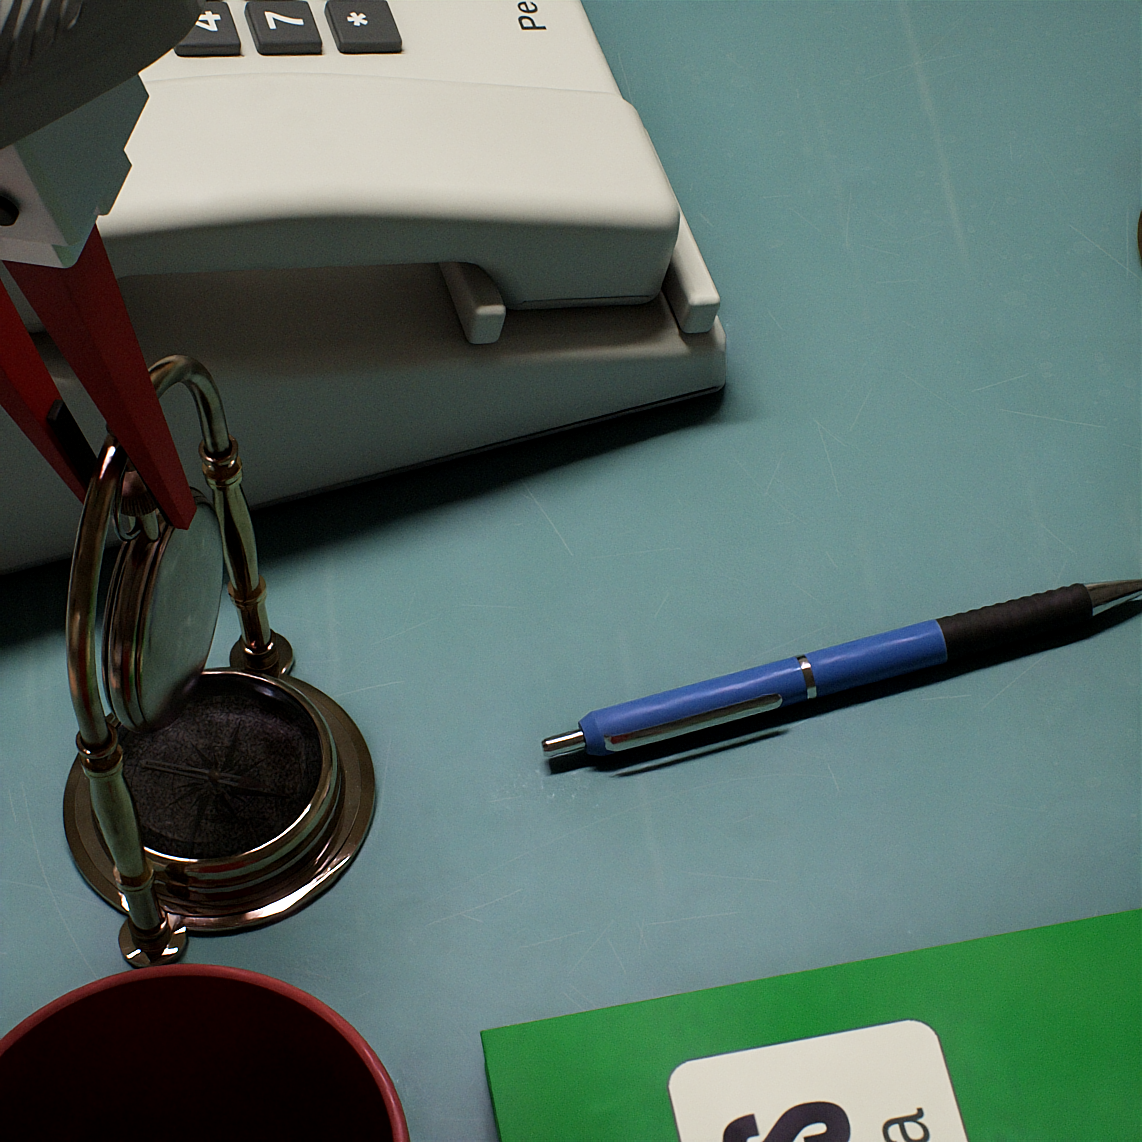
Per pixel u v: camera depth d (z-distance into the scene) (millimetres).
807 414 766
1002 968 659
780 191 810
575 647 729
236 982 570
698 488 755
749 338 782
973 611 719
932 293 787
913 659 714
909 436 761
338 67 788
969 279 790
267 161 702
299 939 687
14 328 590
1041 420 762
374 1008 676
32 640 737
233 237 697
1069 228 798
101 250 563
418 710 721
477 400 745
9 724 723
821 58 838
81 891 696
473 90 739
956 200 806
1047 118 821
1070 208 802
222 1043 588
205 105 711
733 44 842
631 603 736
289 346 723
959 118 822
